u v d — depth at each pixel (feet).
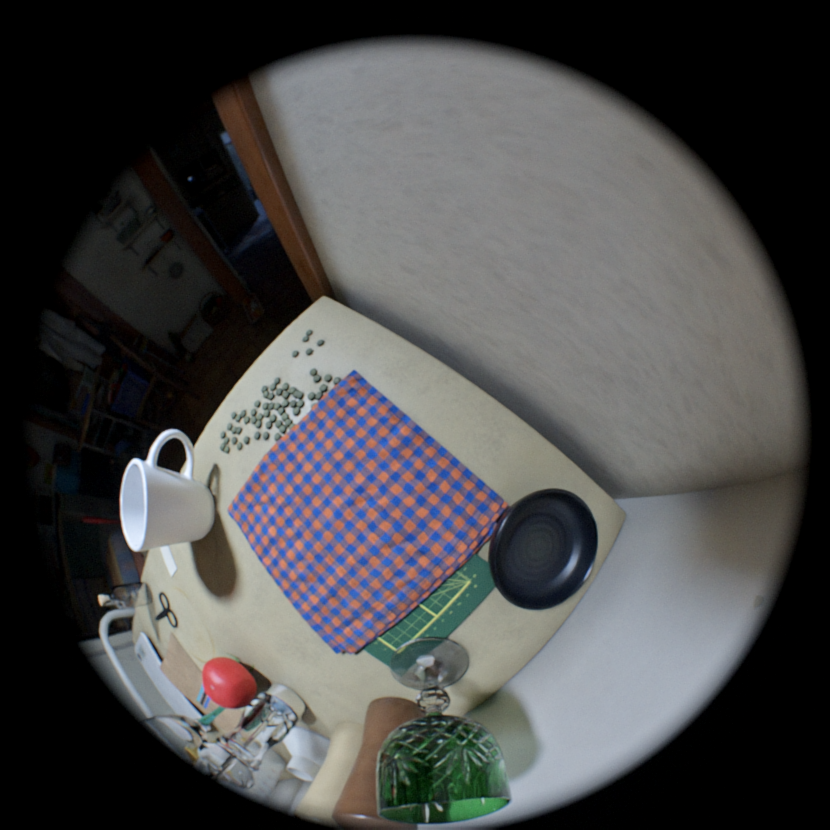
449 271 0.436
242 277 5.456
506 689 0.380
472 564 0.512
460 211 0.283
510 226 0.257
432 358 0.683
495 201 0.230
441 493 0.561
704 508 0.234
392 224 0.391
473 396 0.642
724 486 0.191
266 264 5.477
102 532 1.835
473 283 0.426
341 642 0.448
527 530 0.518
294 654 0.448
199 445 0.657
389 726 0.281
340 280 0.757
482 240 0.316
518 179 0.173
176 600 0.473
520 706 0.287
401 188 0.287
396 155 0.214
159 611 0.440
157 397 4.371
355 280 0.699
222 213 5.667
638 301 0.200
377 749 0.196
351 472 0.576
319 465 0.585
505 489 0.568
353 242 0.517
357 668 0.439
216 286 4.505
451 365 0.793
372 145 0.202
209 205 4.657
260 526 0.547
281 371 0.709
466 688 0.403
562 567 0.478
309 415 0.632
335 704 0.386
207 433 0.667
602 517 0.521
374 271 0.595
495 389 0.722
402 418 0.620
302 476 0.580
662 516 0.369
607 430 0.461
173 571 0.509
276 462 0.591
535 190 0.175
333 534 0.535
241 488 0.569
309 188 0.363
